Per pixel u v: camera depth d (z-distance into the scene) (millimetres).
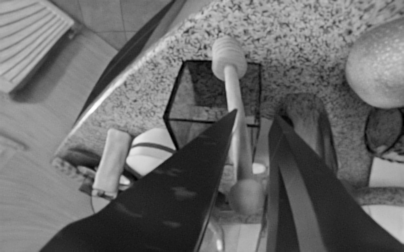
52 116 933
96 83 1181
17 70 709
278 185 65
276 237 56
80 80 1119
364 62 110
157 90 267
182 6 488
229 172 441
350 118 237
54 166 827
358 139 269
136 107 306
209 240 492
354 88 142
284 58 193
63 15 930
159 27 476
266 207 180
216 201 537
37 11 826
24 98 808
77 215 889
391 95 102
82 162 603
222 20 173
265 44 185
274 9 151
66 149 555
